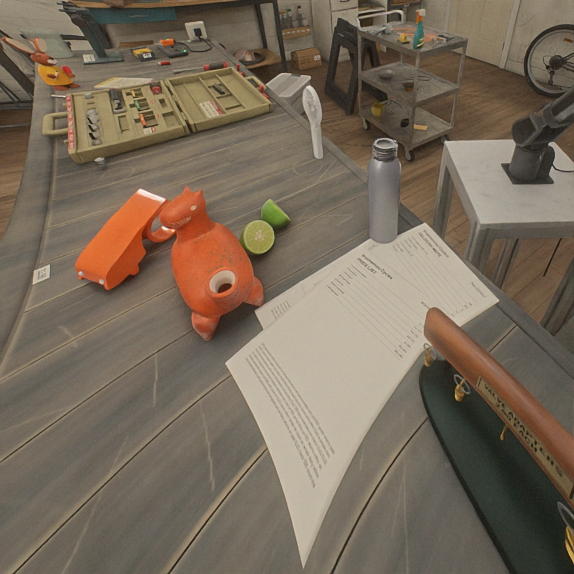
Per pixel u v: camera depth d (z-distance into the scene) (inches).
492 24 154.54
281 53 139.79
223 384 19.35
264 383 19.22
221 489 16.73
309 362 20.01
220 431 17.93
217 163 36.66
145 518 16.75
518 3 140.69
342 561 15.44
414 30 95.66
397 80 98.03
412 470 16.71
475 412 17.77
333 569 15.43
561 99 25.56
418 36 78.97
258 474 16.81
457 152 35.96
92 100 46.72
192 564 15.87
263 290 23.97
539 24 137.15
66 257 26.99
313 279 24.61
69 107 44.11
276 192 32.64
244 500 16.43
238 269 20.95
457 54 174.59
